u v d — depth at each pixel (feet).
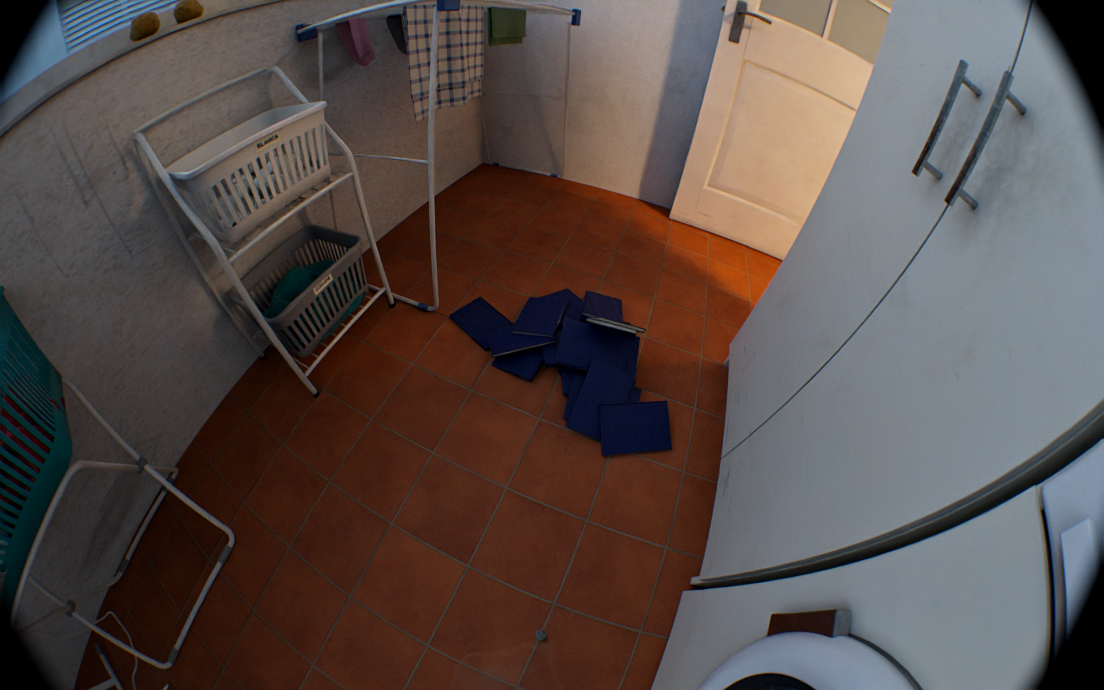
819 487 1.171
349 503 2.312
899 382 0.869
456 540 2.244
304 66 2.208
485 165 6.205
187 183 1.304
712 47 3.352
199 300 2.199
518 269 4.164
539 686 1.610
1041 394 0.242
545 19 3.865
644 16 3.384
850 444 1.068
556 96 4.822
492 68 4.754
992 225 0.442
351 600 1.846
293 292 2.804
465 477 2.561
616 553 2.246
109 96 0.710
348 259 2.815
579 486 2.574
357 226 3.978
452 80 2.943
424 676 1.582
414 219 4.829
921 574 0.457
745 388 2.490
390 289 3.835
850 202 1.438
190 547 1.728
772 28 2.561
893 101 0.937
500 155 6.036
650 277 4.248
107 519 1.272
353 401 2.888
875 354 1.061
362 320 3.509
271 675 1.305
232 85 1.659
